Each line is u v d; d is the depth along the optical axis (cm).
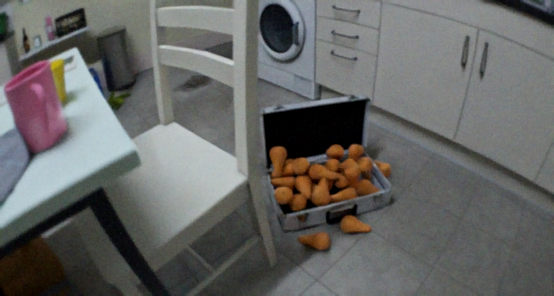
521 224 100.2
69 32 167.7
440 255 95.4
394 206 118.6
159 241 51.7
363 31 143.6
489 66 102.1
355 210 111.3
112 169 25.9
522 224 100.0
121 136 29.0
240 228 111.1
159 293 43.2
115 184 64.7
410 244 101.6
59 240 95.5
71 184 22.6
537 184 99.7
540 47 79.3
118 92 223.6
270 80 218.4
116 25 222.5
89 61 216.4
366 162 115.9
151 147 77.9
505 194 117.5
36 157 25.6
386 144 155.6
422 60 126.6
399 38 130.5
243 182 67.3
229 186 65.4
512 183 116.7
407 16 121.9
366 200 112.2
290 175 128.3
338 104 121.5
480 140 118.8
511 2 80.0
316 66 178.4
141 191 63.2
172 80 235.8
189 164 71.8
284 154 118.6
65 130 29.9
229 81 61.0
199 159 73.4
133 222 55.2
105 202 30.7
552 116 85.1
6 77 120.3
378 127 169.6
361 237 106.4
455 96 121.1
